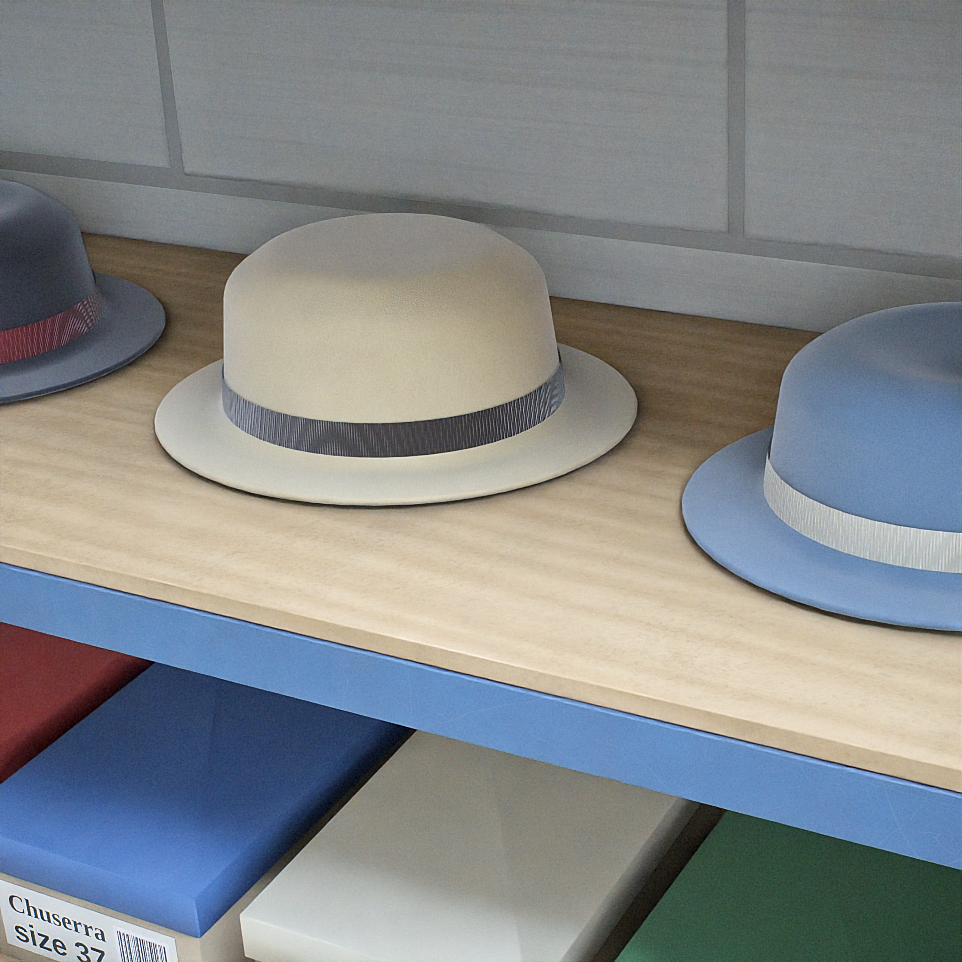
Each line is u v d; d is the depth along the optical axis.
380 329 1.068
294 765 1.332
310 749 1.348
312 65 1.377
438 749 1.339
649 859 1.244
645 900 1.262
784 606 0.948
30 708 1.417
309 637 0.972
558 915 1.171
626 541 1.018
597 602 0.962
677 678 0.895
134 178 1.502
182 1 1.409
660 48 1.242
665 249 1.301
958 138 1.172
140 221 1.516
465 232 1.143
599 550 1.011
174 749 1.358
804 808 0.863
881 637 0.917
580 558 1.004
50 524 1.075
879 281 1.236
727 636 0.926
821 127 1.212
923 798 0.830
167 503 1.090
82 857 1.251
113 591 1.027
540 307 1.116
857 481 0.948
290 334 1.085
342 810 1.281
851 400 0.950
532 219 1.343
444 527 1.045
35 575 1.050
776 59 1.208
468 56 1.313
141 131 1.479
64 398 1.236
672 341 1.264
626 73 1.261
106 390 1.244
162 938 1.243
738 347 1.249
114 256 1.483
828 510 0.963
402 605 0.971
